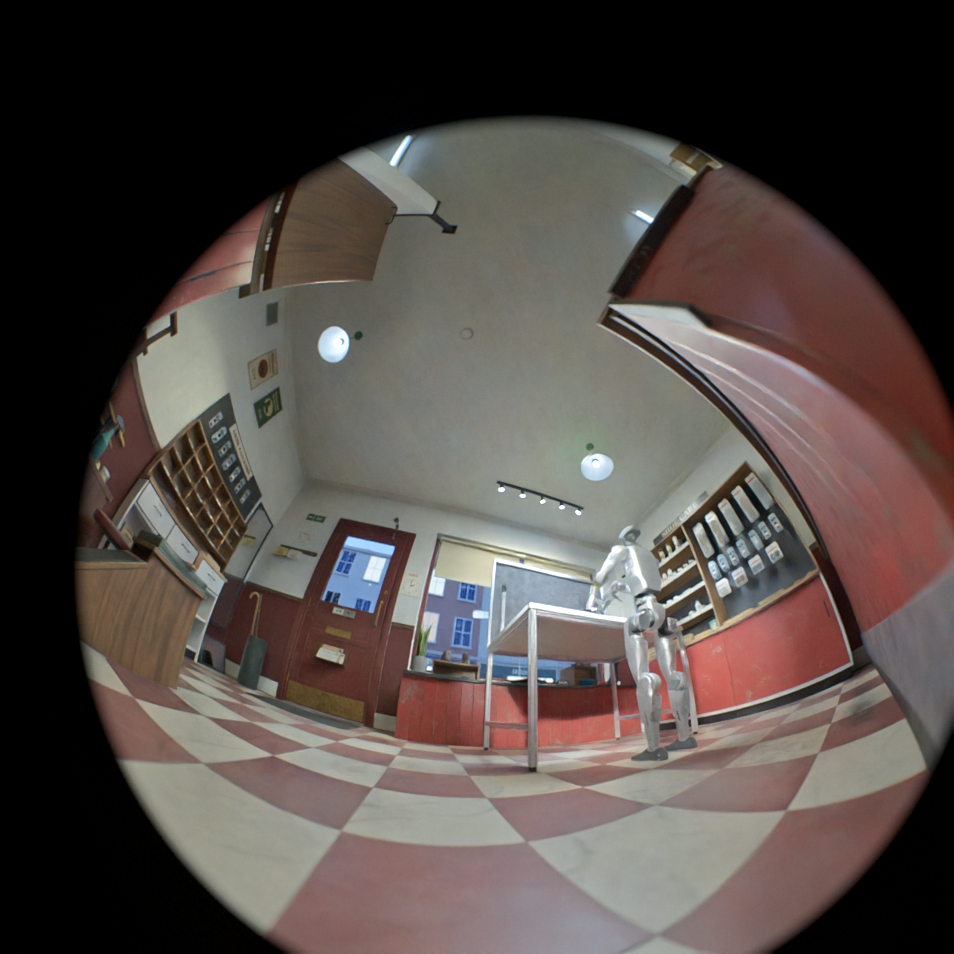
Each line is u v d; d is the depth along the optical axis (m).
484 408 2.173
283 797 0.175
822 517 0.405
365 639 2.091
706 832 0.180
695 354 0.264
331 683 1.748
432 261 0.899
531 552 3.439
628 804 0.392
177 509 0.591
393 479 2.837
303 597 1.974
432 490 3.035
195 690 0.323
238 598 1.566
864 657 0.595
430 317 1.351
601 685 2.253
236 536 1.375
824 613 0.889
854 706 0.266
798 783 0.164
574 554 3.730
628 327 0.357
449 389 1.974
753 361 0.118
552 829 0.311
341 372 1.591
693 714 1.298
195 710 0.209
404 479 2.854
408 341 1.506
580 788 0.577
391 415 2.123
